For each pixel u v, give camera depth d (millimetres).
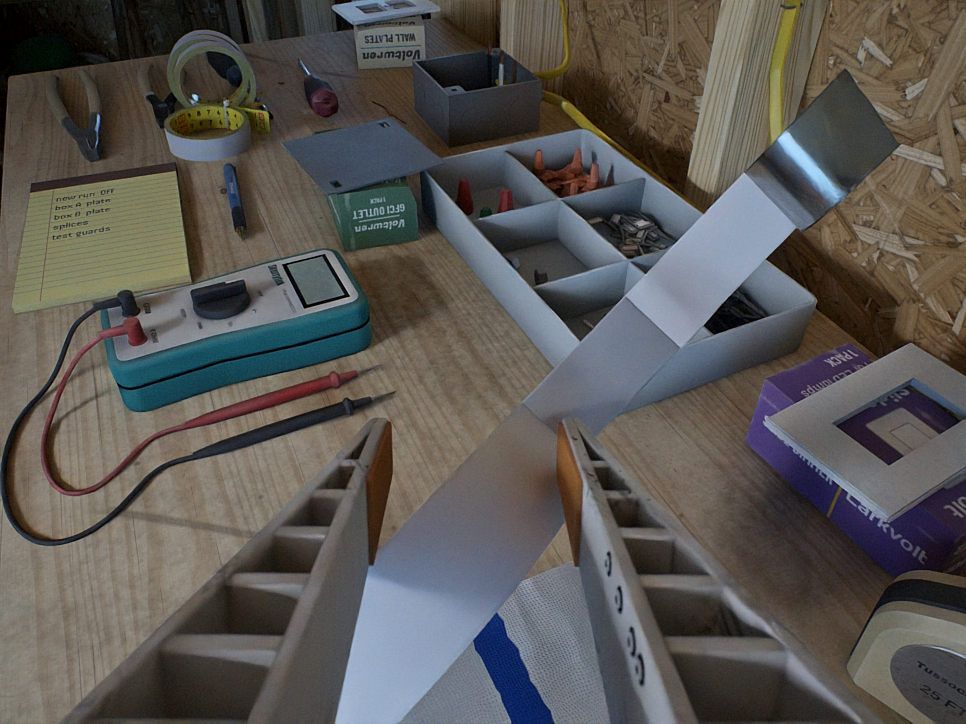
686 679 91
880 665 341
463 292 598
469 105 766
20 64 2174
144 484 451
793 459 443
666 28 802
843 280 671
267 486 452
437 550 155
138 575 406
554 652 373
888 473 381
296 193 715
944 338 593
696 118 796
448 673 365
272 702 81
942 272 580
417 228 645
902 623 323
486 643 376
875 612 340
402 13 941
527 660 370
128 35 2550
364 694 147
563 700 355
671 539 120
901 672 333
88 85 877
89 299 587
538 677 363
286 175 741
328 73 938
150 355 479
